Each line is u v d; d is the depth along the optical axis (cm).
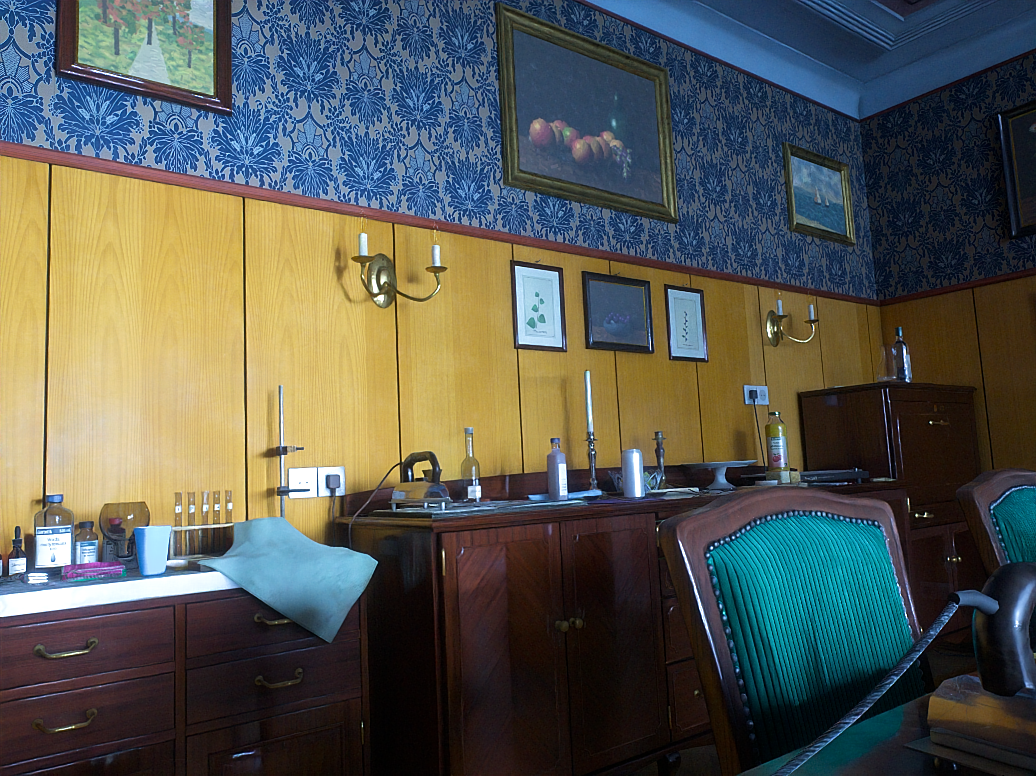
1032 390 372.8
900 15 371.7
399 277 252.0
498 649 193.4
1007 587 54.1
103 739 152.8
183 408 207.7
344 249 241.5
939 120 412.6
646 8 343.9
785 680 82.9
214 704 165.6
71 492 189.9
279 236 229.4
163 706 159.8
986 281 389.3
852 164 437.9
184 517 204.7
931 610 341.3
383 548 207.3
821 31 380.8
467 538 191.9
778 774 49.3
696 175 352.9
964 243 400.9
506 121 285.6
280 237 229.5
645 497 257.9
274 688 173.4
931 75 415.7
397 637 199.9
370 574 187.7
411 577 195.2
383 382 244.1
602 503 227.1
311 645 179.5
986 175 393.5
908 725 66.1
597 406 297.4
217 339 215.1
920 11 367.3
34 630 148.1
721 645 81.4
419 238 258.3
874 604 97.1
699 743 232.5
